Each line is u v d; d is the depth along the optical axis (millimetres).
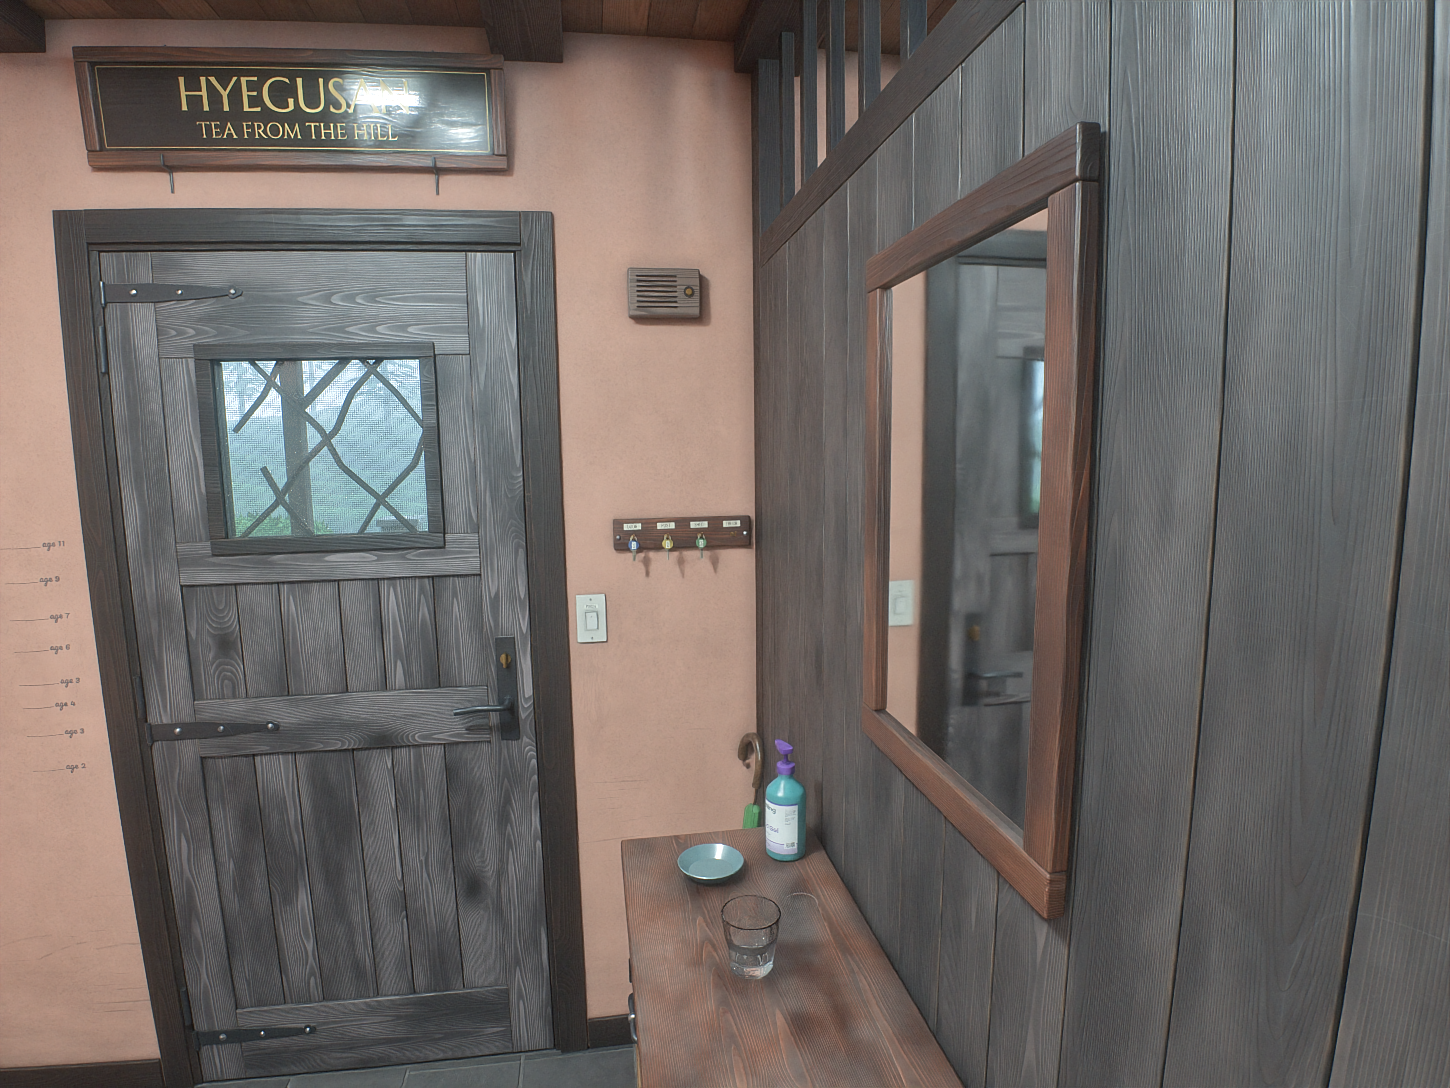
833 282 1274
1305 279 427
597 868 2007
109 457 1694
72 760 1761
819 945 1140
